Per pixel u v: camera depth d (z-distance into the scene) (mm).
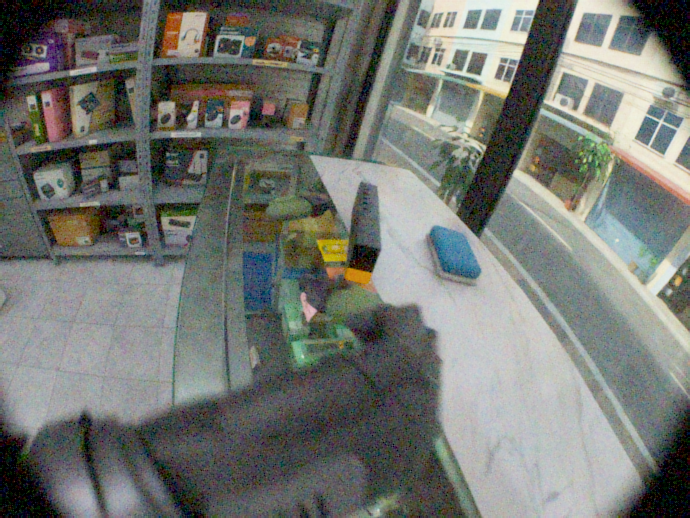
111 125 956
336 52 1278
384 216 451
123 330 1004
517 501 130
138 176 1014
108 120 921
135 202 1092
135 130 923
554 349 294
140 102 797
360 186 391
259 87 1309
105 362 841
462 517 123
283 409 52
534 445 176
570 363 277
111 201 1026
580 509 112
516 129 528
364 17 1143
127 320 1054
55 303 898
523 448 174
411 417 62
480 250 455
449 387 225
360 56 1301
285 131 1203
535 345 293
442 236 388
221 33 807
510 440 182
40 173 751
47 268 1014
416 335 81
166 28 656
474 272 348
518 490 139
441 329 283
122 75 920
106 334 943
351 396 58
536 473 151
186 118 977
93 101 761
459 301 328
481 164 659
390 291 312
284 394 55
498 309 335
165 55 739
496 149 601
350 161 634
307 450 50
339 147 1617
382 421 59
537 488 138
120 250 1229
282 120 1377
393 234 413
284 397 54
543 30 361
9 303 722
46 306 854
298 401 54
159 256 1347
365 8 1100
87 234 1107
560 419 202
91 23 626
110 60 673
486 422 197
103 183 1027
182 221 1308
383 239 394
